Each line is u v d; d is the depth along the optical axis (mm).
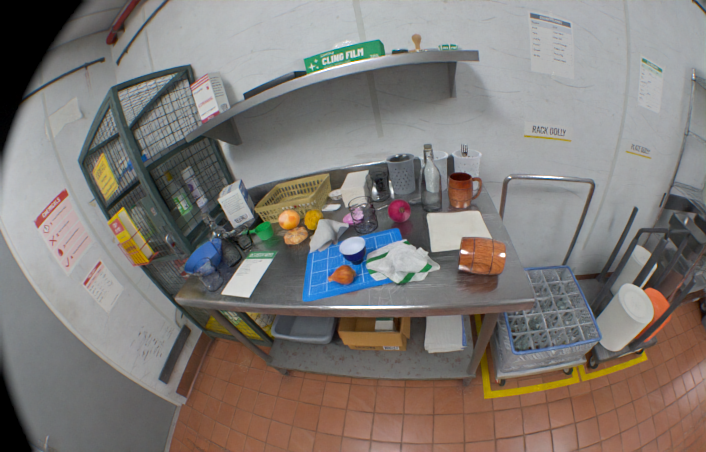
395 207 710
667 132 533
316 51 632
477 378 1164
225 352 1469
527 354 854
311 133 895
